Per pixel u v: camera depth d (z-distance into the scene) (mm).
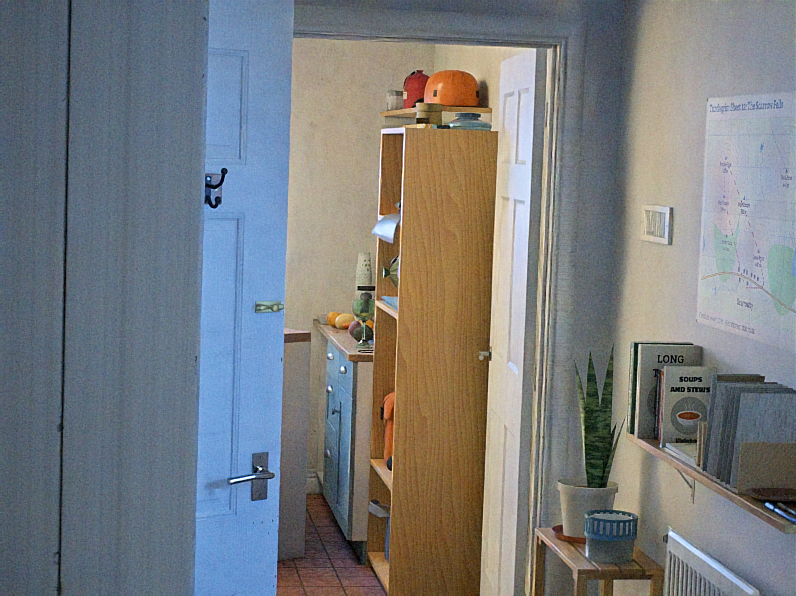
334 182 8289
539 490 5159
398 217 6414
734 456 3613
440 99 6958
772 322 3821
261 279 3661
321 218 8295
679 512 4442
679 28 4532
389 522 6718
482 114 6908
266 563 3737
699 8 4373
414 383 6313
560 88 5041
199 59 1248
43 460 1275
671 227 4554
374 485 6939
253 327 3659
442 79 6966
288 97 3666
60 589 1284
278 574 6784
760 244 3905
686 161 4450
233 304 3631
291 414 6983
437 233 6276
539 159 5171
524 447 5245
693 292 4370
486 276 6317
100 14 1247
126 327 1266
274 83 3639
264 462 3702
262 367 3683
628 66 4998
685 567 4149
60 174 1257
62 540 1280
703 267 4294
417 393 6318
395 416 6314
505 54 6688
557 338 5104
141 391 1269
